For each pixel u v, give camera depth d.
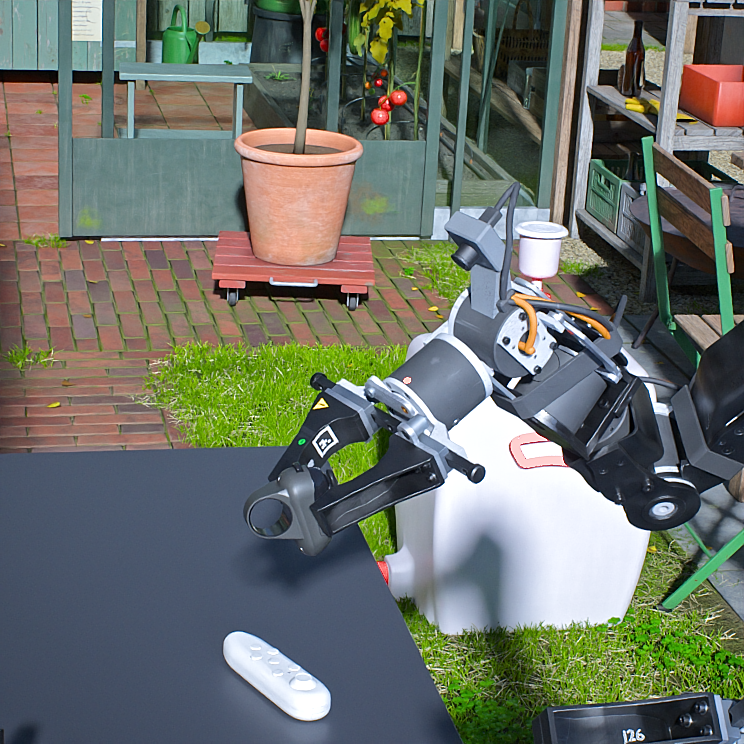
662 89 5.120
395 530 3.700
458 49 9.256
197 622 1.572
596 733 0.930
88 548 1.698
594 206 5.796
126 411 4.264
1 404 4.262
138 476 1.864
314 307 5.093
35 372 4.479
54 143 6.817
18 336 4.726
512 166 6.865
